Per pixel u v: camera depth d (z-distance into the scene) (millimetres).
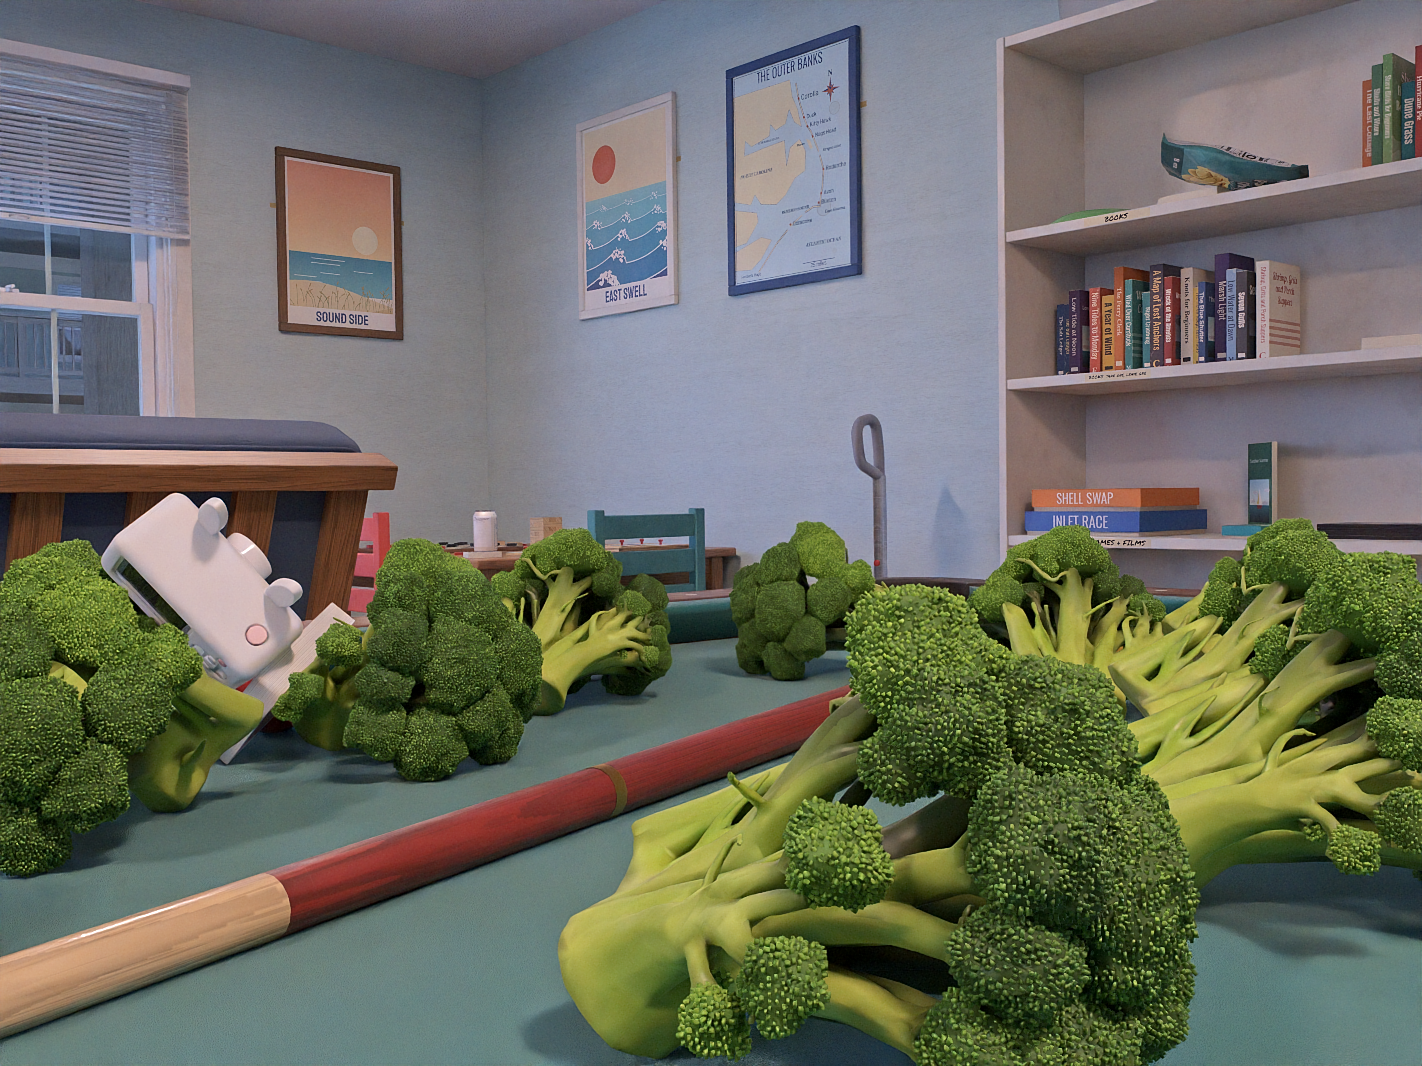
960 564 3475
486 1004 382
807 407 3857
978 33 3388
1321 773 418
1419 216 2629
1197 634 725
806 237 3824
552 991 392
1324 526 2558
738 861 336
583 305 4585
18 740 498
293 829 588
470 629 691
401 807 628
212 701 595
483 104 5032
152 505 1862
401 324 4806
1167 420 3031
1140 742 494
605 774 593
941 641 305
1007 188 2969
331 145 4642
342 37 4561
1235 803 431
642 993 327
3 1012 355
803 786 323
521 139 4858
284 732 834
